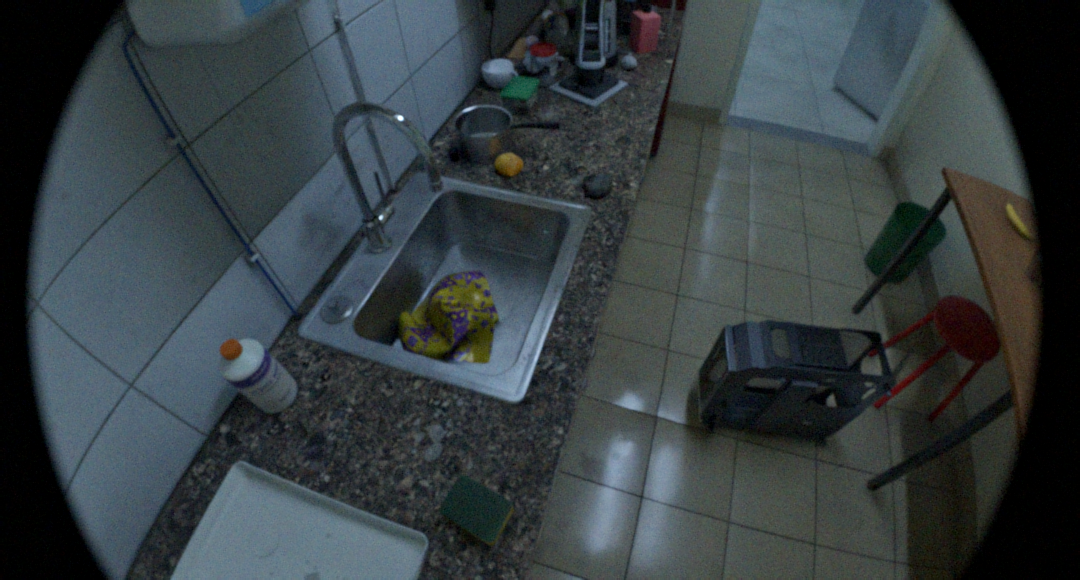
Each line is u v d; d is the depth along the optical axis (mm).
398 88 1049
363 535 641
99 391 527
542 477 692
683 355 1792
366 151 996
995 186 1271
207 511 628
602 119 1300
